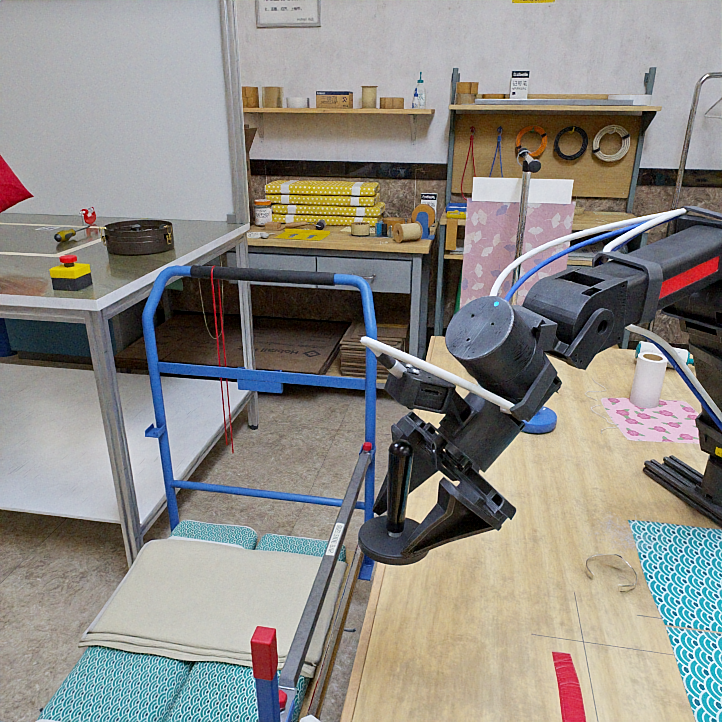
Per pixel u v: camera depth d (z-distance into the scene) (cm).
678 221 67.5
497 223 136.7
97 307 147.5
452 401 51.7
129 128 239.2
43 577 189.5
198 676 126.7
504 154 299.2
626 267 57.7
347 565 168.8
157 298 159.6
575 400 125.2
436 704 61.3
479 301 51.1
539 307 54.7
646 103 266.1
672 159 291.1
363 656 66.6
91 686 124.7
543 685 63.4
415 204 318.8
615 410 121.1
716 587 76.5
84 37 229.1
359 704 61.3
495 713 60.5
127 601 143.7
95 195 252.1
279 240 273.1
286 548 163.9
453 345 50.4
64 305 148.8
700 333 70.8
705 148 286.9
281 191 301.1
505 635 69.4
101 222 242.6
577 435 111.8
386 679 64.0
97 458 210.0
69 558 197.5
